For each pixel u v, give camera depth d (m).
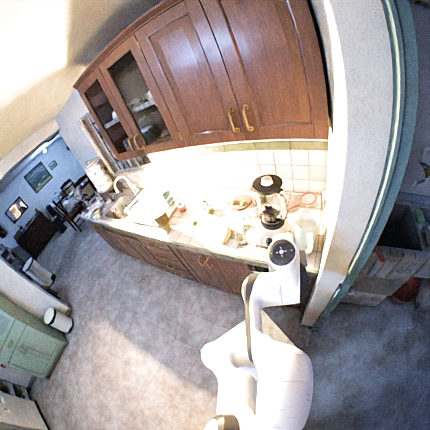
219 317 1.655
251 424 0.210
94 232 3.638
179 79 0.636
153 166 1.749
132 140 1.045
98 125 1.053
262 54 0.447
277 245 0.441
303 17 0.283
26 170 3.764
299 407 0.185
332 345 1.114
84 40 0.507
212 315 1.691
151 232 1.414
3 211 3.249
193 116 0.764
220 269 1.330
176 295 1.976
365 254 0.464
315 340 1.206
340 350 1.055
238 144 1.132
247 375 0.400
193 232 1.260
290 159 1.044
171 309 1.866
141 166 1.851
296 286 0.412
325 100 0.474
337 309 1.304
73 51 0.547
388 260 0.709
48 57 0.431
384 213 0.339
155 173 1.740
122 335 1.771
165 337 1.647
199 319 1.699
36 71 0.462
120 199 2.111
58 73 0.676
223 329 1.557
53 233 4.758
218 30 0.420
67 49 0.486
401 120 0.181
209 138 0.825
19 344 1.146
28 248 3.833
